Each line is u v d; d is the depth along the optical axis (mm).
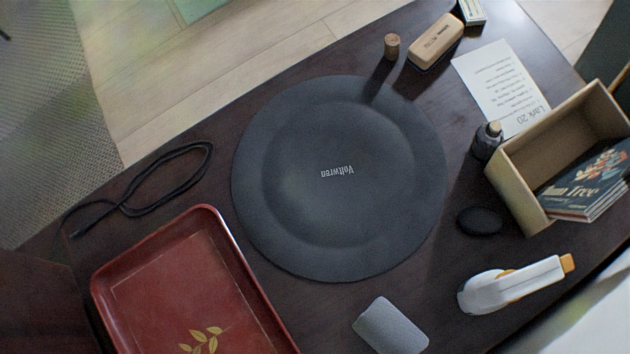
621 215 586
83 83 1501
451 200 635
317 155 678
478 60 685
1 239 1388
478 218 597
